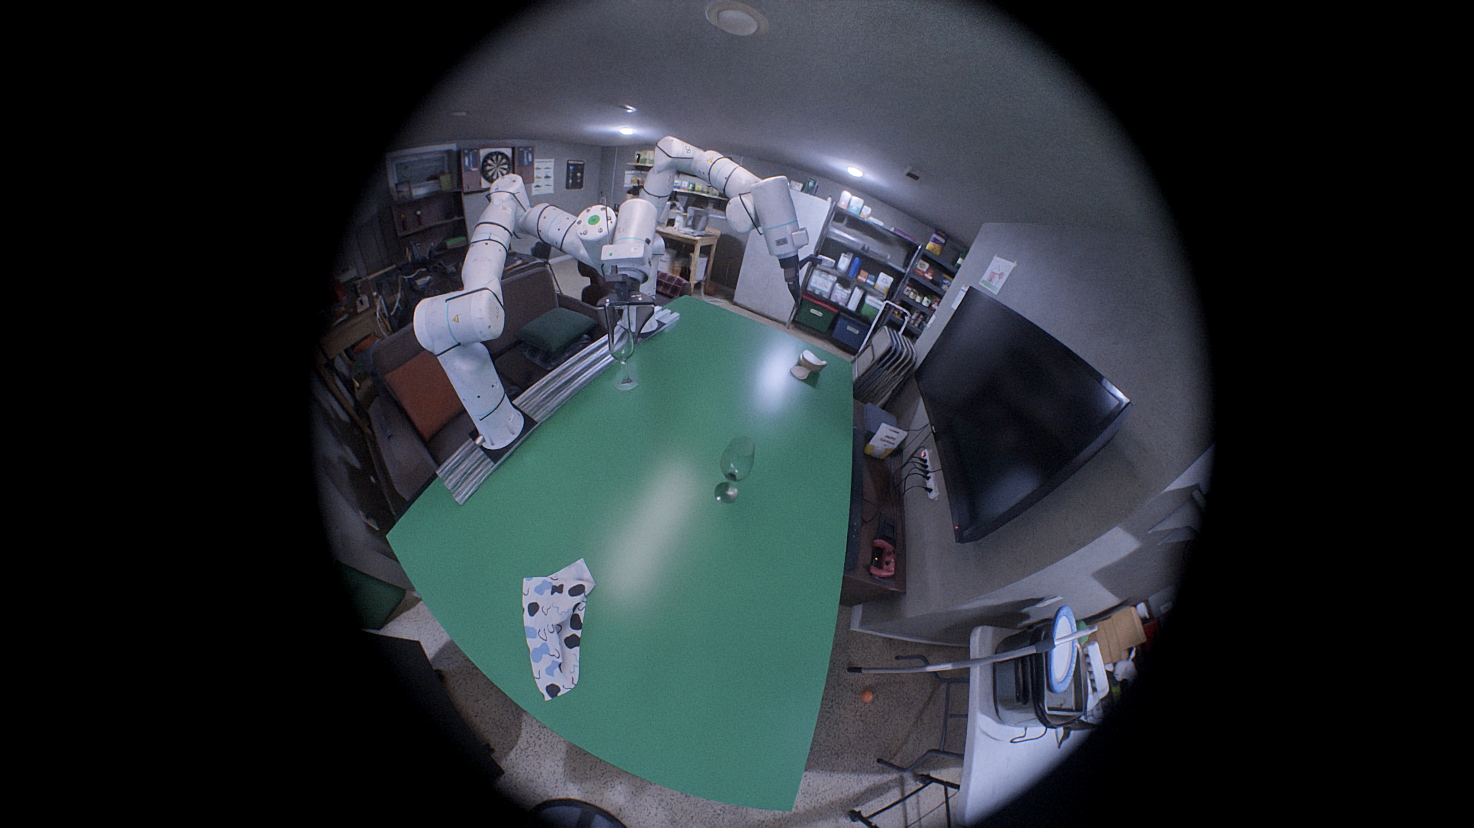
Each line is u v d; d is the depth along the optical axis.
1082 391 0.362
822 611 0.535
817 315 3.459
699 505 0.662
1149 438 0.210
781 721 0.325
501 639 0.258
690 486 0.694
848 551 0.897
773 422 0.977
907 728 0.702
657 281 2.334
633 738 0.234
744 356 1.245
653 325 1.127
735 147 2.273
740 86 0.773
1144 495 0.193
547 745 0.349
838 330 3.487
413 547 0.248
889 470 1.368
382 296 0.480
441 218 1.277
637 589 0.463
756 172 2.822
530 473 0.540
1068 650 0.315
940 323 1.681
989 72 0.196
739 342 1.328
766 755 0.263
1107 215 0.281
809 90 0.684
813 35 0.329
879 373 1.816
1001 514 0.519
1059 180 0.358
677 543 0.571
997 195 0.782
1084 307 0.472
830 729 0.714
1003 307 0.763
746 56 0.505
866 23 0.227
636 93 0.896
